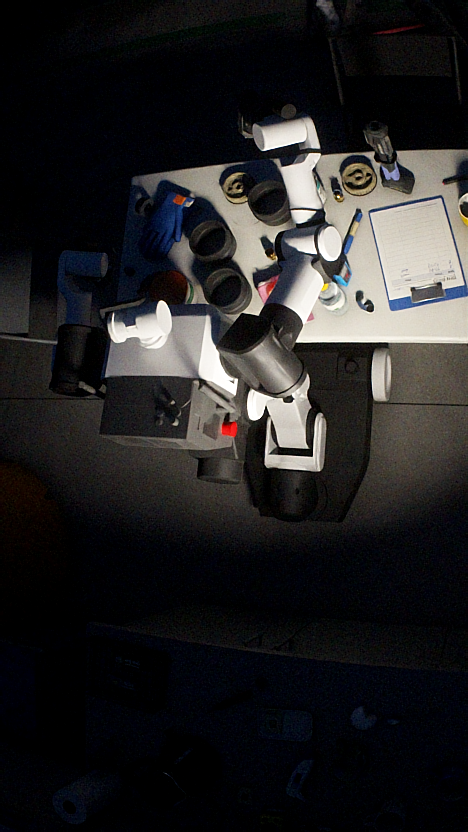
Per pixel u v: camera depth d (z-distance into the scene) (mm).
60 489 2998
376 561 2477
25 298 2409
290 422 2226
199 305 1358
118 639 1814
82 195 3133
